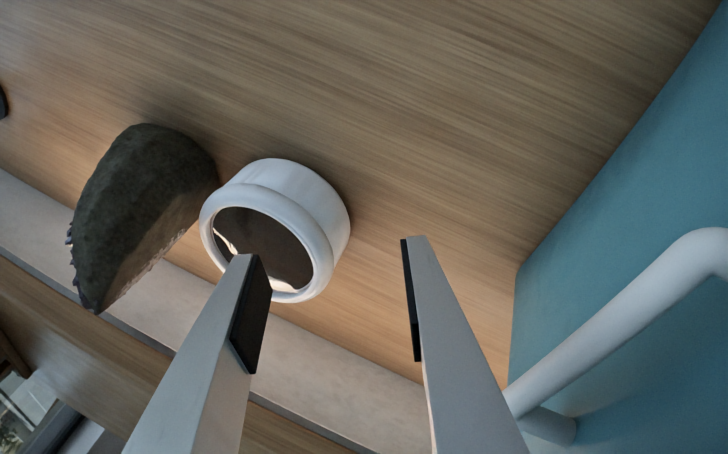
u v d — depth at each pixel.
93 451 1.538
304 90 0.275
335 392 0.413
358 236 0.339
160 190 0.282
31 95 0.379
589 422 0.144
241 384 0.108
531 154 0.248
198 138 0.335
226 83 0.293
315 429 0.321
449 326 0.096
